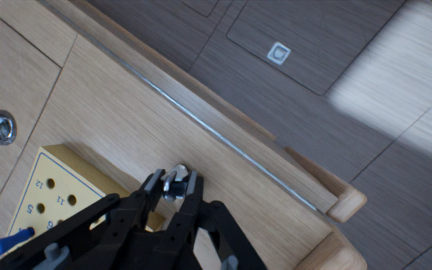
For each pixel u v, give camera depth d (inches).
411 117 27.63
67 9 9.73
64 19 9.41
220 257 4.31
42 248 3.62
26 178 9.99
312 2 30.15
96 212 4.51
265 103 33.07
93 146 8.63
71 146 9.01
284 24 31.44
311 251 6.31
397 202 28.70
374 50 28.31
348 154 29.98
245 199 6.78
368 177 29.46
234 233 4.03
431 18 26.50
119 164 8.28
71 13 9.68
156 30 38.16
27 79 9.52
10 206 10.43
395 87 27.90
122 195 7.81
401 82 27.69
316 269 5.69
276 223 6.53
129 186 8.20
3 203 10.57
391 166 28.60
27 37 9.31
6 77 9.90
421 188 27.85
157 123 7.61
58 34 8.78
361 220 30.10
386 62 28.02
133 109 7.89
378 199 29.30
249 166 6.67
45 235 3.90
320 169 9.56
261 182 6.59
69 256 3.87
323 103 30.52
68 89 8.84
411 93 27.47
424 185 27.74
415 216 28.26
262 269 3.31
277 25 31.75
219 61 34.91
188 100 8.18
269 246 6.64
